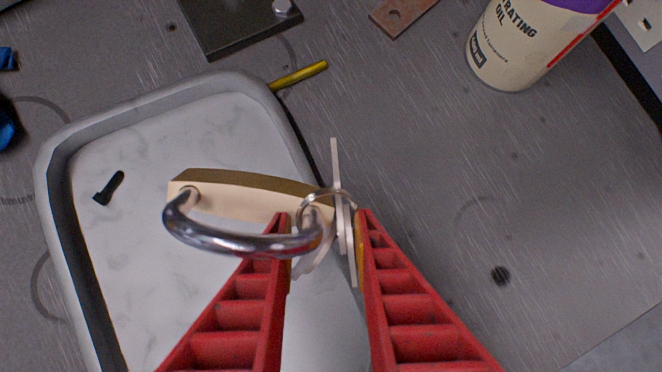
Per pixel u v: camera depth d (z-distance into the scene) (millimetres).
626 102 360
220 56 345
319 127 340
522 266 324
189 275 306
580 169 344
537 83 359
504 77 335
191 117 332
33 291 301
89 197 314
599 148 349
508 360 308
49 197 290
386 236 141
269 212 168
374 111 346
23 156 322
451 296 316
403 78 354
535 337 312
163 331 296
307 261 176
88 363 267
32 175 319
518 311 316
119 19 352
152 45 348
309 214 157
